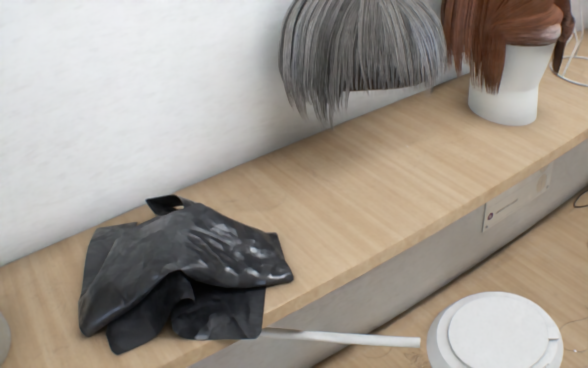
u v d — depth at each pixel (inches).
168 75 27.77
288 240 26.55
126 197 29.51
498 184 28.55
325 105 25.34
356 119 35.76
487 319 26.74
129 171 28.94
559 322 46.05
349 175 30.56
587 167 60.30
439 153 31.50
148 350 21.58
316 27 24.14
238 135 31.79
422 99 37.28
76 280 25.47
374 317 47.83
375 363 45.50
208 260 22.75
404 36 22.92
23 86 23.75
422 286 49.95
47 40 23.47
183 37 27.28
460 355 25.14
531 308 26.87
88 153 27.17
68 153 26.54
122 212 29.77
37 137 25.24
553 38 28.18
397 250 25.95
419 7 23.61
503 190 29.11
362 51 23.01
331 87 24.41
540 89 37.20
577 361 42.03
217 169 32.02
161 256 22.15
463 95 37.28
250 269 23.67
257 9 28.82
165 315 21.69
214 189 30.76
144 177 29.61
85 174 27.56
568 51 42.83
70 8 23.41
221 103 30.24
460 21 30.80
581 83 37.23
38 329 22.85
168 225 23.55
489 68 30.38
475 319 26.86
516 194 52.19
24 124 24.57
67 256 27.04
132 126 27.91
